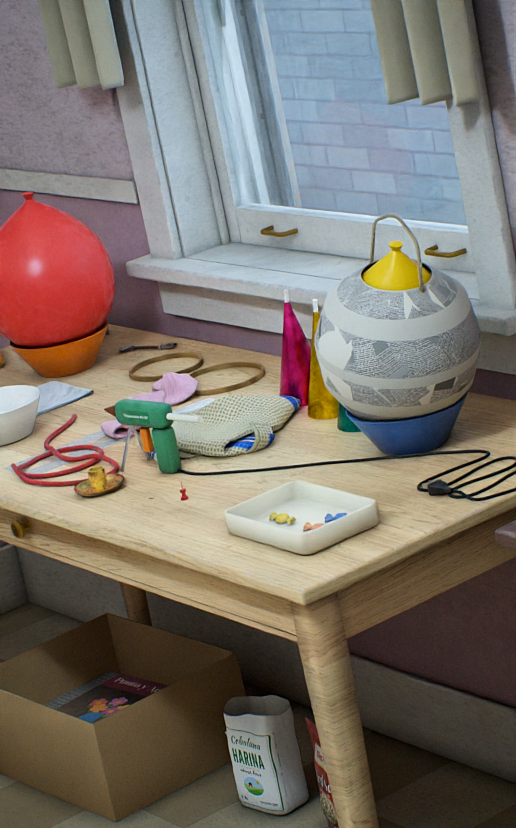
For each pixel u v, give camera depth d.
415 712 4.460
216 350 4.512
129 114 4.558
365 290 3.636
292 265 4.383
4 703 4.627
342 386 3.667
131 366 4.521
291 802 4.337
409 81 3.737
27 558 5.546
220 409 4.026
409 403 3.642
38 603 5.577
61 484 3.917
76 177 4.815
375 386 3.628
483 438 3.742
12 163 5.023
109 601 5.290
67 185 4.853
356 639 4.566
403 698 4.477
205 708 4.544
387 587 3.429
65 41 4.505
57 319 4.443
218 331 4.598
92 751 4.422
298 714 4.742
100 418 4.242
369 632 4.522
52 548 3.935
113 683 4.812
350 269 4.275
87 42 4.447
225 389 4.242
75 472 3.978
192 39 4.525
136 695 4.734
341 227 4.344
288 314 4.068
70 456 4.064
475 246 3.862
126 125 4.580
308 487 3.598
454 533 3.434
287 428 3.981
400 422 3.673
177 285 4.626
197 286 4.481
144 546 3.601
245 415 4.002
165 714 4.487
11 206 5.087
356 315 3.624
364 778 3.437
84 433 4.175
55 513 3.803
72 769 4.506
